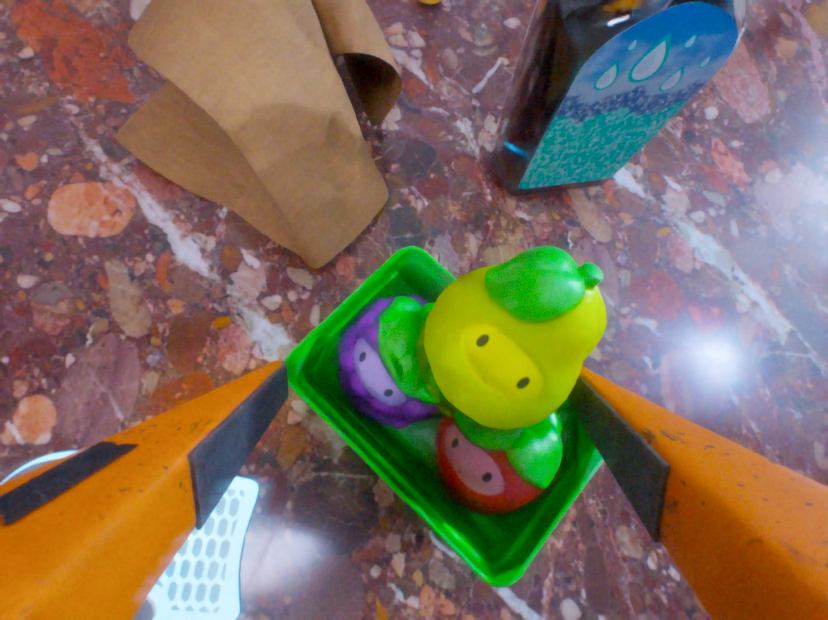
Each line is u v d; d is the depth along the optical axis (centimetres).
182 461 9.7
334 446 20.9
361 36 20.2
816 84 30.8
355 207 22.4
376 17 28.4
